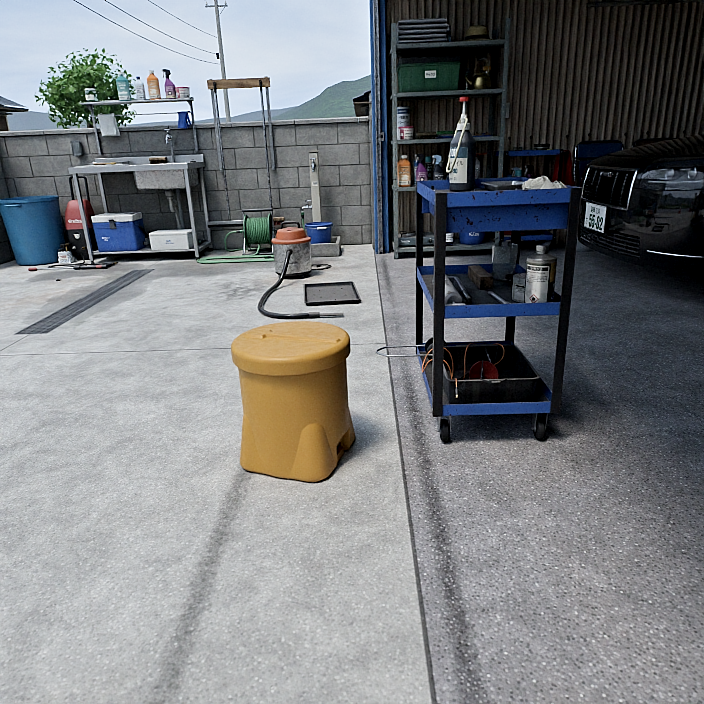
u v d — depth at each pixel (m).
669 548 1.331
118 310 3.586
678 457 1.704
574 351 2.588
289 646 1.108
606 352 2.560
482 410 1.764
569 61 4.719
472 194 1.536
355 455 1.787
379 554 1.349
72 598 1.251
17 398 2.317
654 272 4.022
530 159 4.981
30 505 1.595
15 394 2.358
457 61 4.347
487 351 2.072
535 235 4.959
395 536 1.409
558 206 1.574
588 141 4.902
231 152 5.364
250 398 1.620
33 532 1.478
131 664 1.083
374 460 1.754
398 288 3.859
